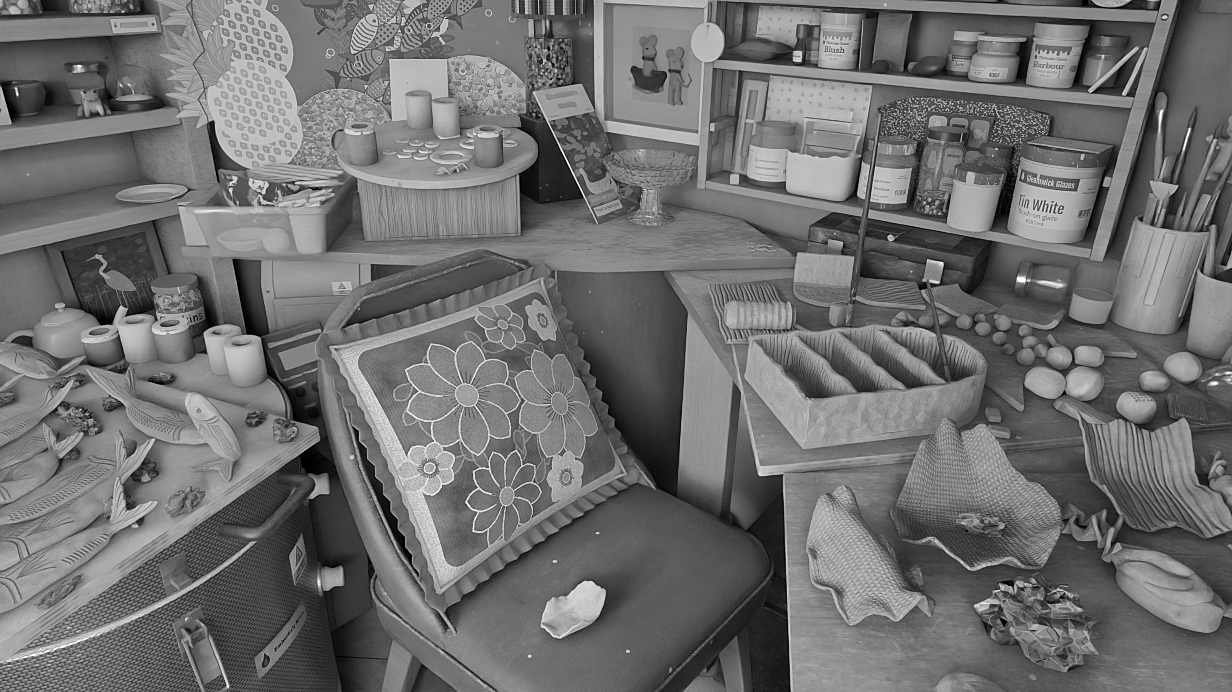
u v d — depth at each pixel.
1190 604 0.627
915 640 0.624
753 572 1.144
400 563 1.048
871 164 0.990
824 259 1.266
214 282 1.641
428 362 1.079
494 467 1.084
